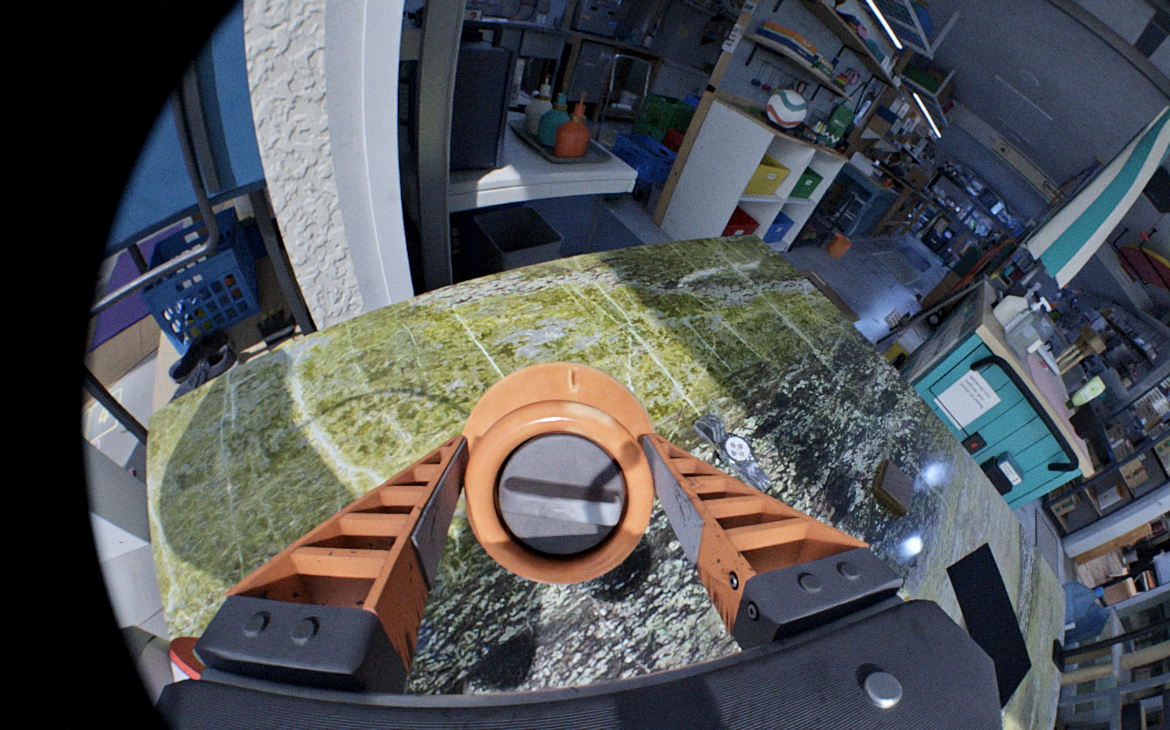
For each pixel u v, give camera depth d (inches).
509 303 18.75
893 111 128.18
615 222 81.32
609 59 104.29
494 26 15.85
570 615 11.96
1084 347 59.32
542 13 83.59
